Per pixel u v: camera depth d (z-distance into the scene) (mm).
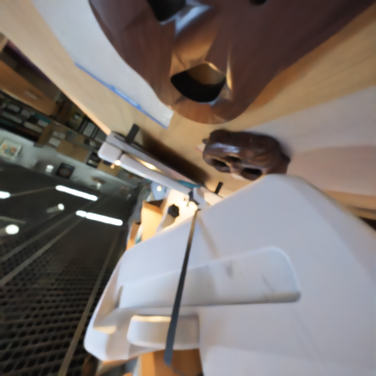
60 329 1780
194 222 78
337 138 62
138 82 94
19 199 3064
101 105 185
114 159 327
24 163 4645
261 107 65
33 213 2824
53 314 1888
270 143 80
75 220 3284
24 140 4259
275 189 55
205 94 59
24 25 93
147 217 1003
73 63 111
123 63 82
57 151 4773
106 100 157
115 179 6109
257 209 55
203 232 70
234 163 123
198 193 122
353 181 85
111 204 5501
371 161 65
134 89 105
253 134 84
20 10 81
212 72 60
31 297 1523
